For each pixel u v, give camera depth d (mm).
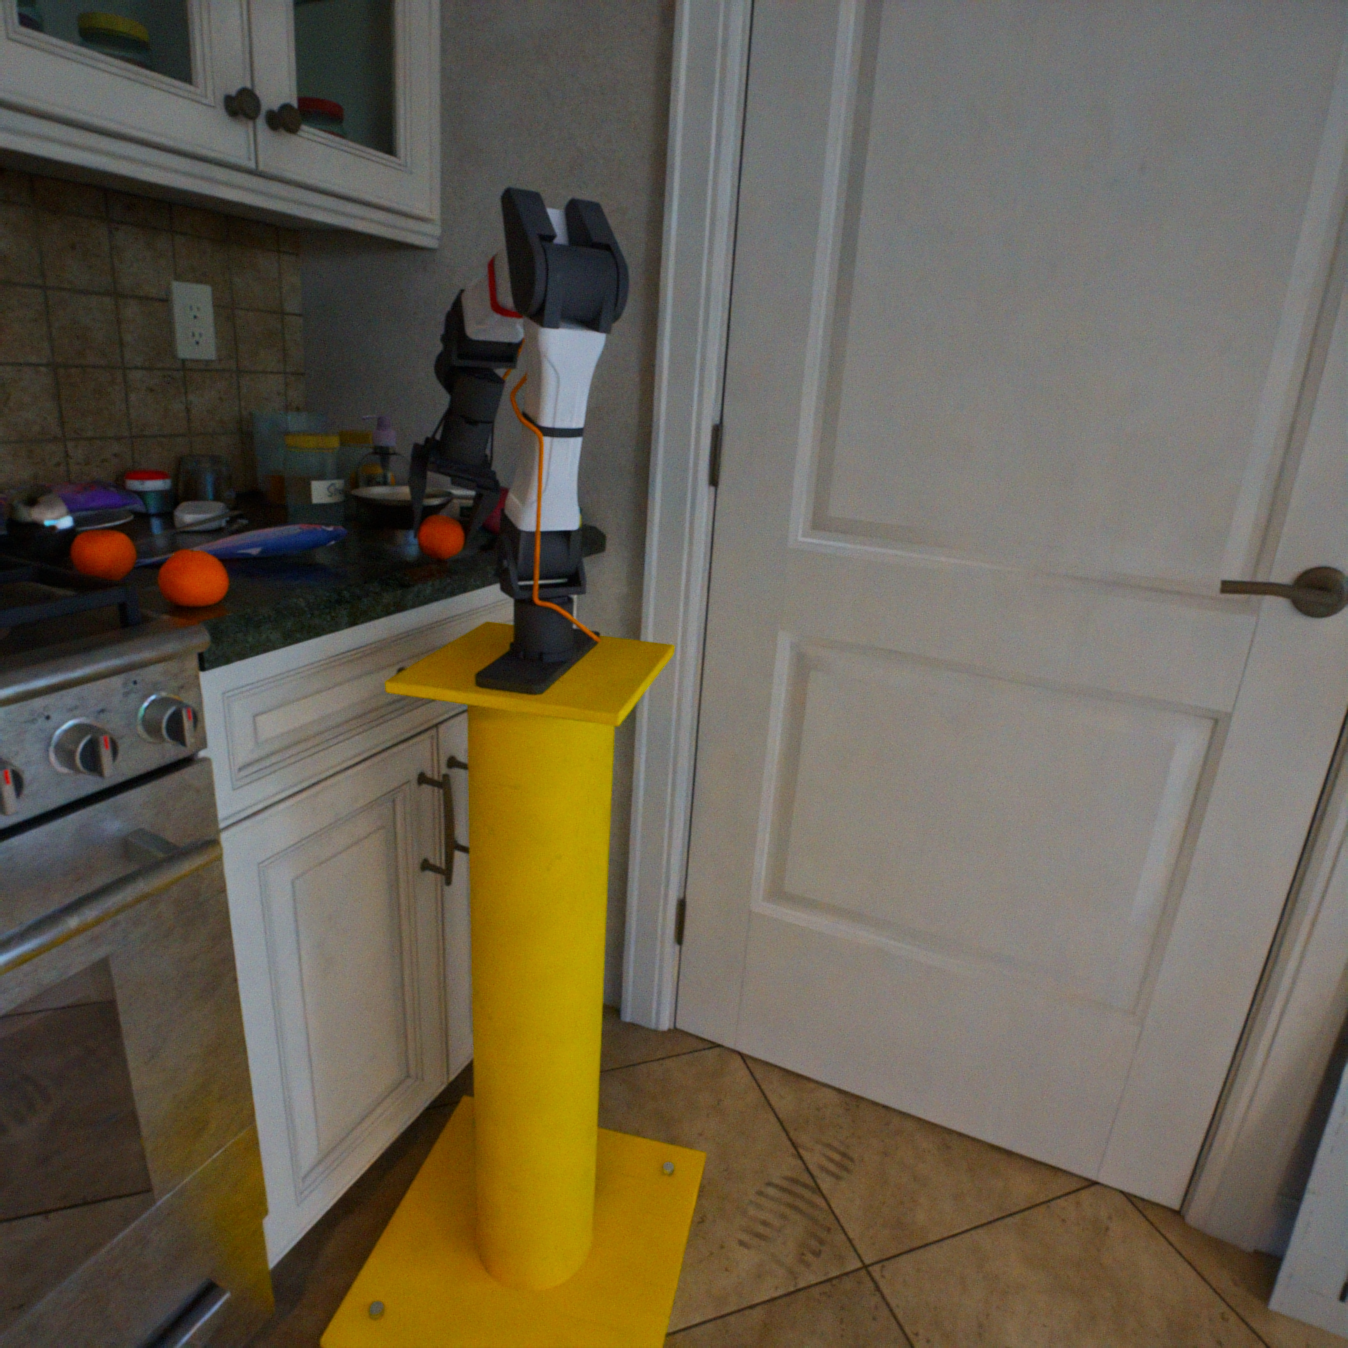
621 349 1303
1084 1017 1259
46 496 906
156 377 1314
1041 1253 1205
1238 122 926
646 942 1548
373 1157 1164
